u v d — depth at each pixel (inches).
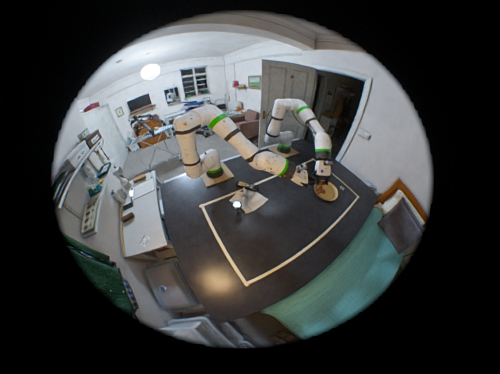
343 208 32.18
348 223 28.28
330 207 33.00
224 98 149.11
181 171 92.12
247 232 29.54
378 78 17.19
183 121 19.67
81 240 10.01
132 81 69.45
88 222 14.07
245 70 89.64
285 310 18.23
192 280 20.18
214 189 39.53
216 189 39.52
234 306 15.78
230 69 105.93
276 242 27.27
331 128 107.27
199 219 32.15
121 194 37.14
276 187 39.51
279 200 36.02
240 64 88.41
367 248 26.88
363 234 32.13
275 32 20.86
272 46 48.75
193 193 38.49
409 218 17.79
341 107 90.62
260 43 51.09
